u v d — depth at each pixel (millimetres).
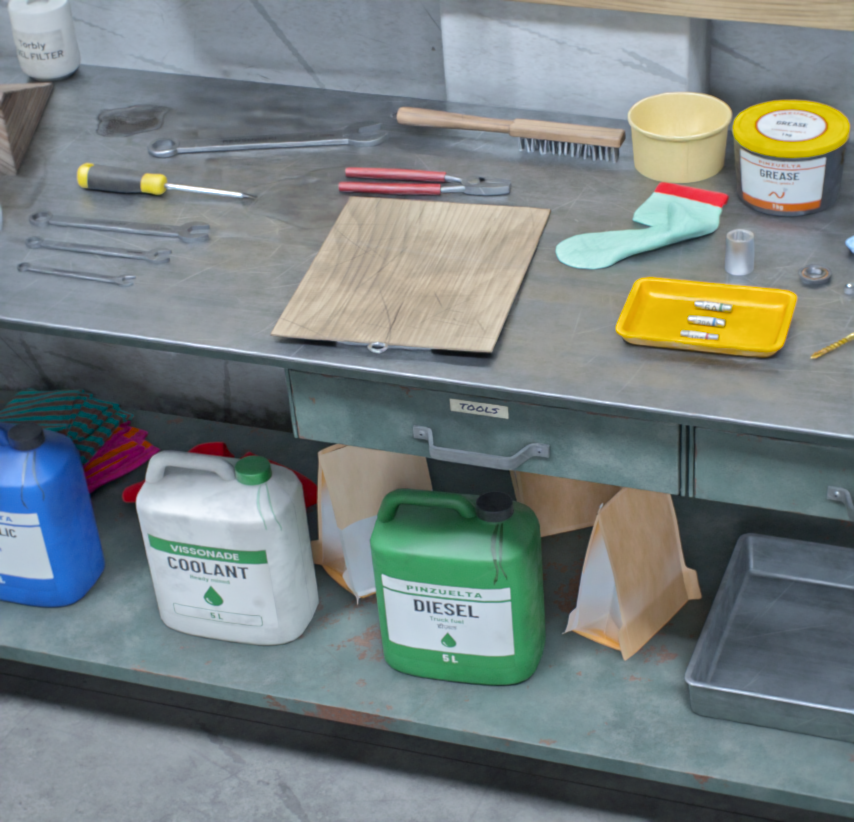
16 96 2623
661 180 2525
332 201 2530
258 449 3139
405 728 2681
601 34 2592
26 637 2831
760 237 2415
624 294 2335
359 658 2764
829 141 2394
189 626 2802
